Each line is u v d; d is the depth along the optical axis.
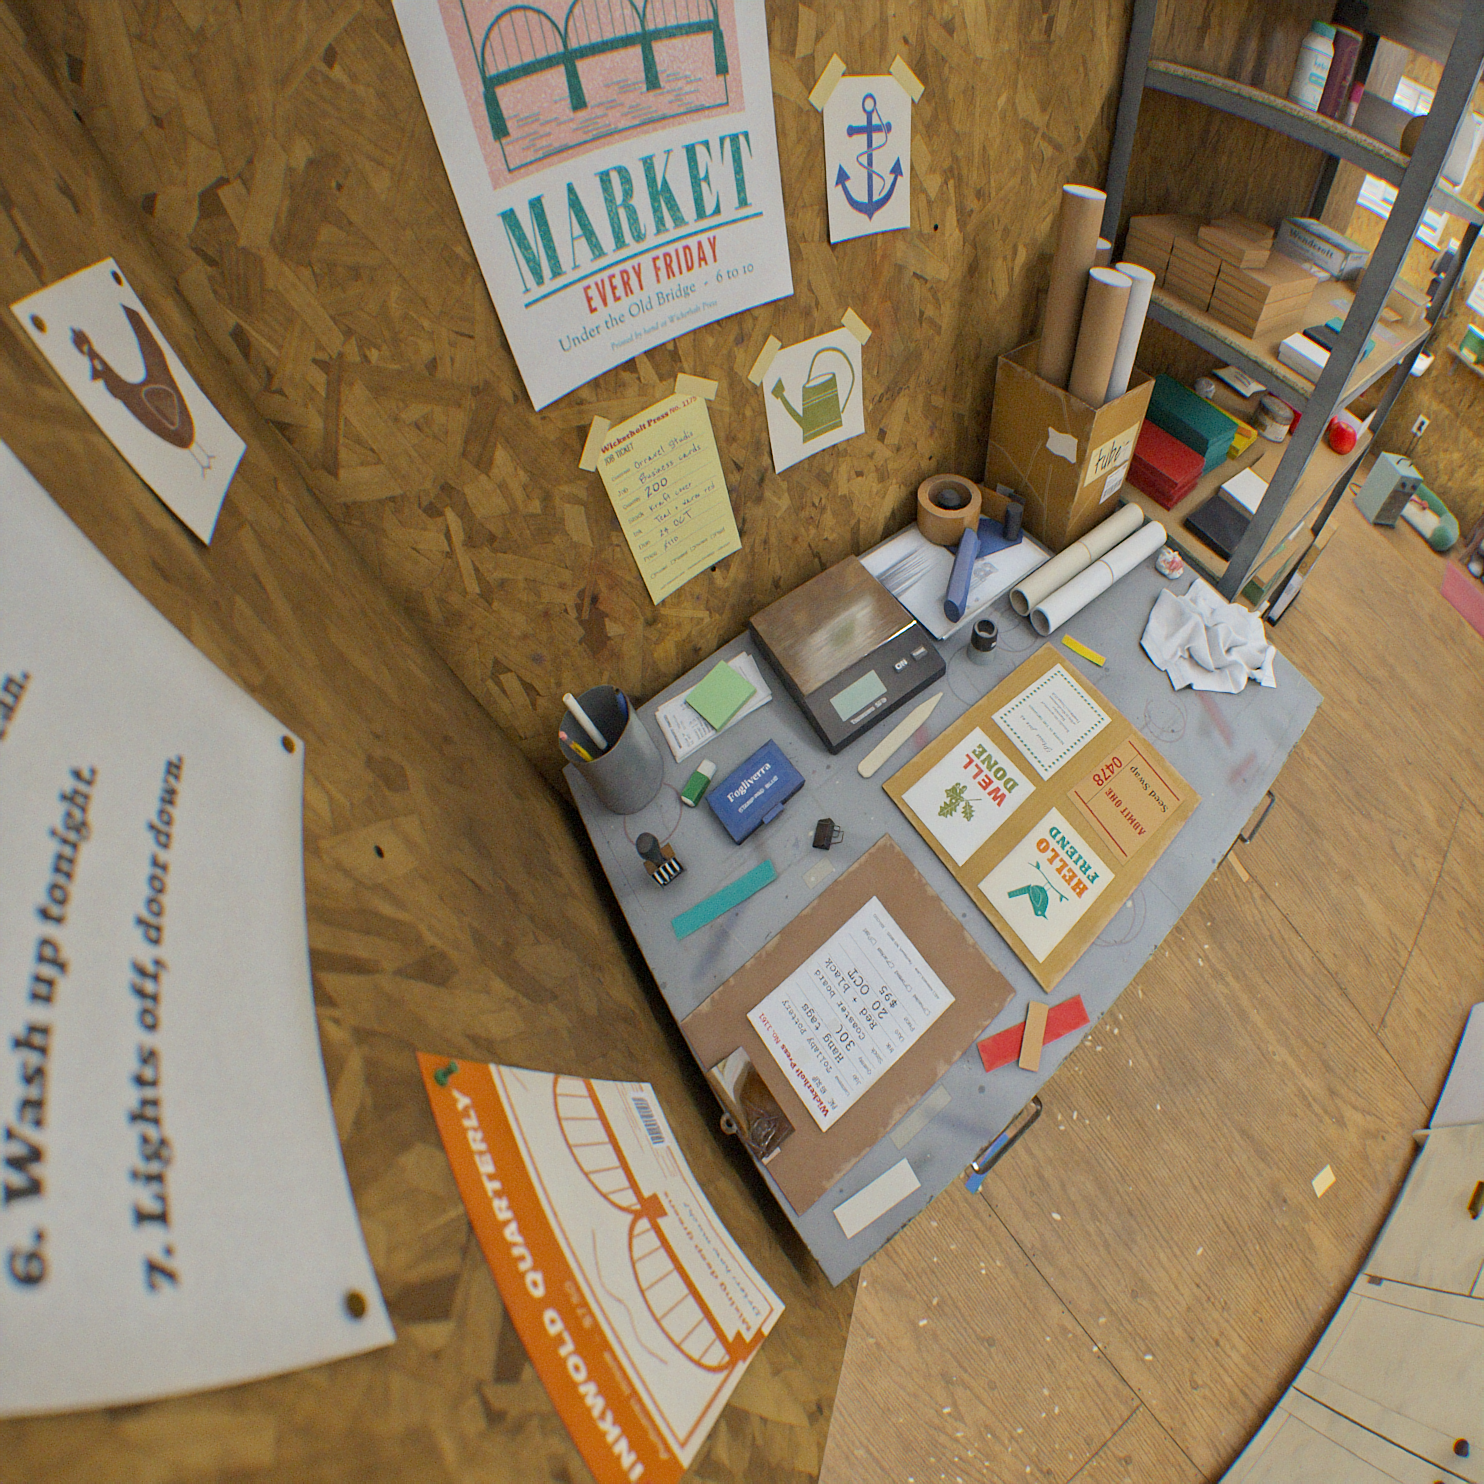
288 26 0.107
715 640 0.796
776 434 0.630
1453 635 2.005
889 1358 1.074
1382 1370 0.704
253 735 0.169
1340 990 1.378
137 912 0.084
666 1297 0.263
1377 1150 1.167
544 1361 0.155
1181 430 0.965
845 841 0.664
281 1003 0.133
